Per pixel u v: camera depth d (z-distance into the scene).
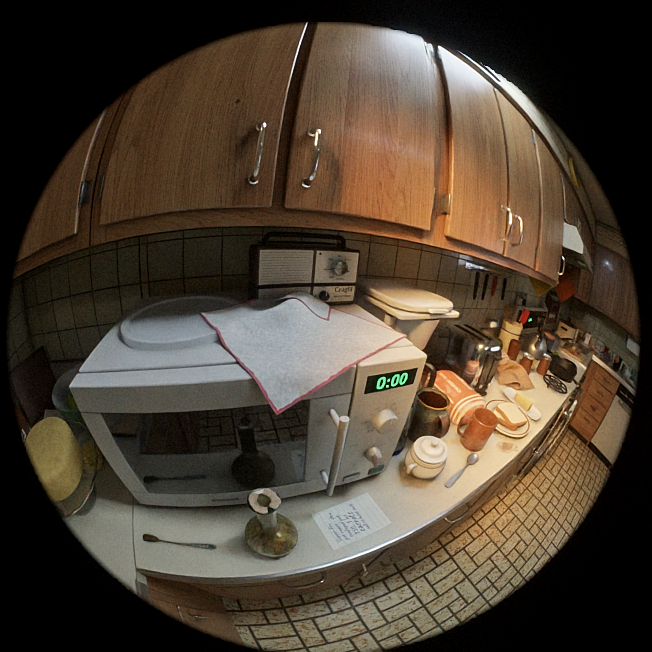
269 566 0.273
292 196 0.345
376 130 0.327
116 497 0.292
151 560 0.202
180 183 0.272
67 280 0.427
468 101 0.320
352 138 0.325
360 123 0.314
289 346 0.345
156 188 0.259
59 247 0.213
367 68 0.246
